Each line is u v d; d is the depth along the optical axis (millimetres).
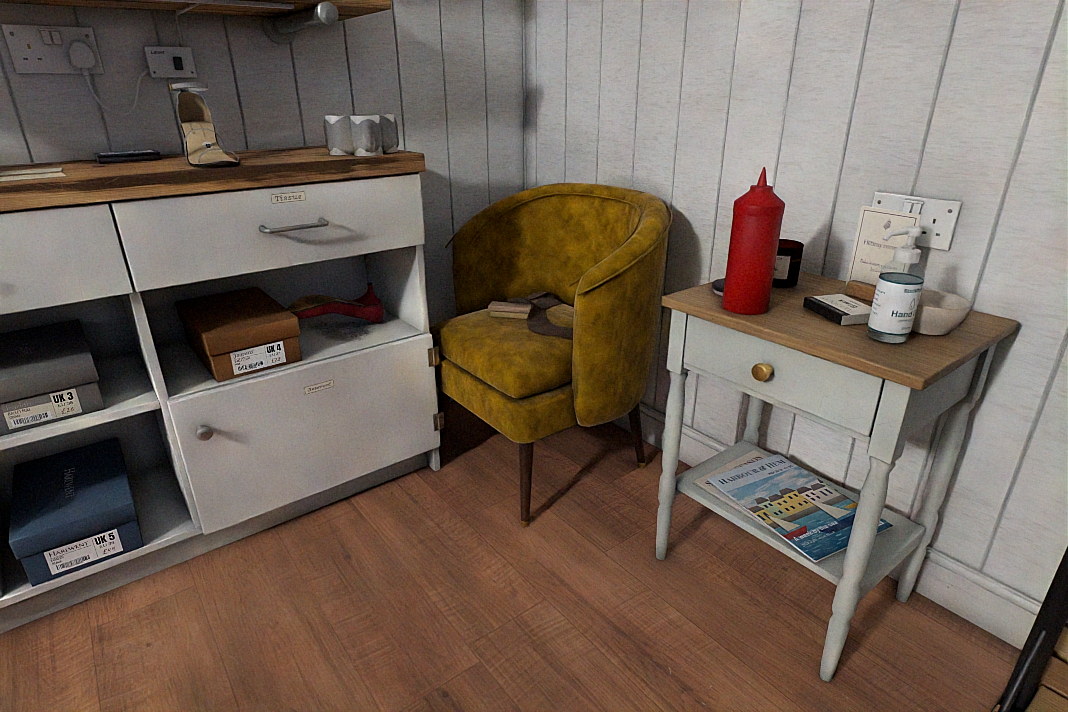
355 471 1527
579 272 1758
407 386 1541
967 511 1181
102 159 1222
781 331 977
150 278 1123
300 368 1357
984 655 1142
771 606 1254
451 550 1416
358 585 1319
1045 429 1047
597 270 1288
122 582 1322
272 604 1272
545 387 1392
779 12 1228
